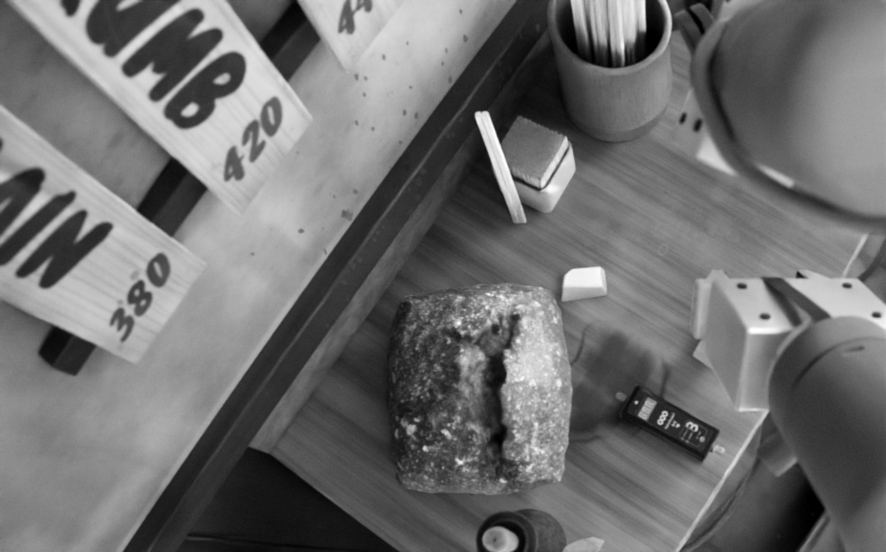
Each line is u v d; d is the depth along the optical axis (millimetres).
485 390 707
